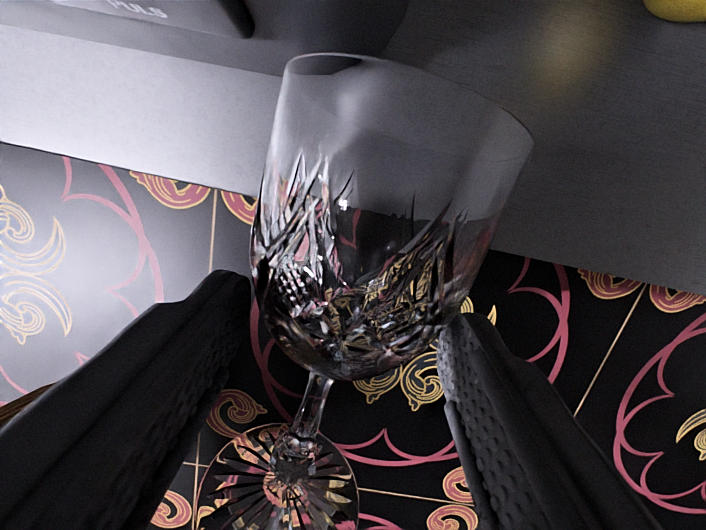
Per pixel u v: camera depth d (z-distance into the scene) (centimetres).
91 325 15.2
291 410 17.0
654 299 15.1
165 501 19.1
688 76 12.2
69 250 14.0
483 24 11.6
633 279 14.9
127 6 6.5
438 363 10.5
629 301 15.1
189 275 14.4
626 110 12.6
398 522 20.0
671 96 12.4
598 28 11.7
